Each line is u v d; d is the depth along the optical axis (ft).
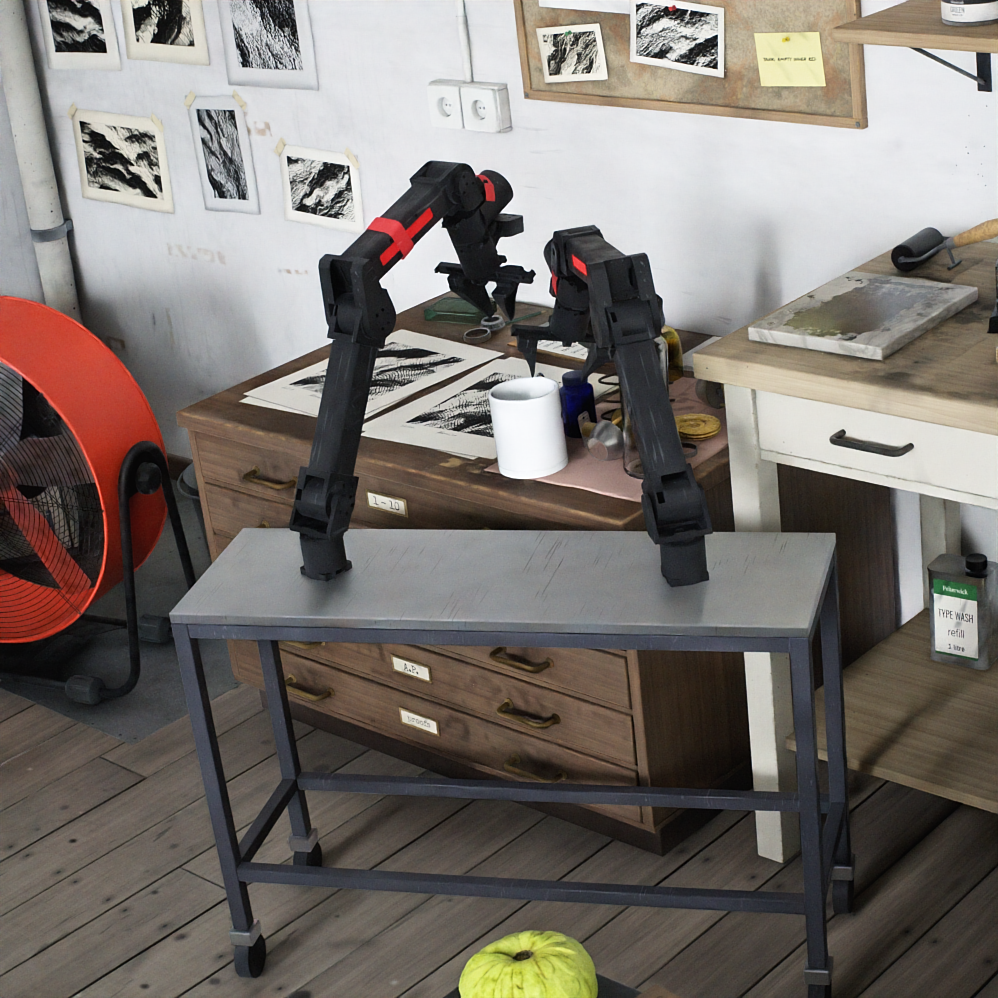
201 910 11.102
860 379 9.285
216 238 15.386
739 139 11.840
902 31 9.846
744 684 11.205
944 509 11.423
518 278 10.304
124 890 11.362
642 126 12.283
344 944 10.676
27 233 16.559
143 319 16.386
